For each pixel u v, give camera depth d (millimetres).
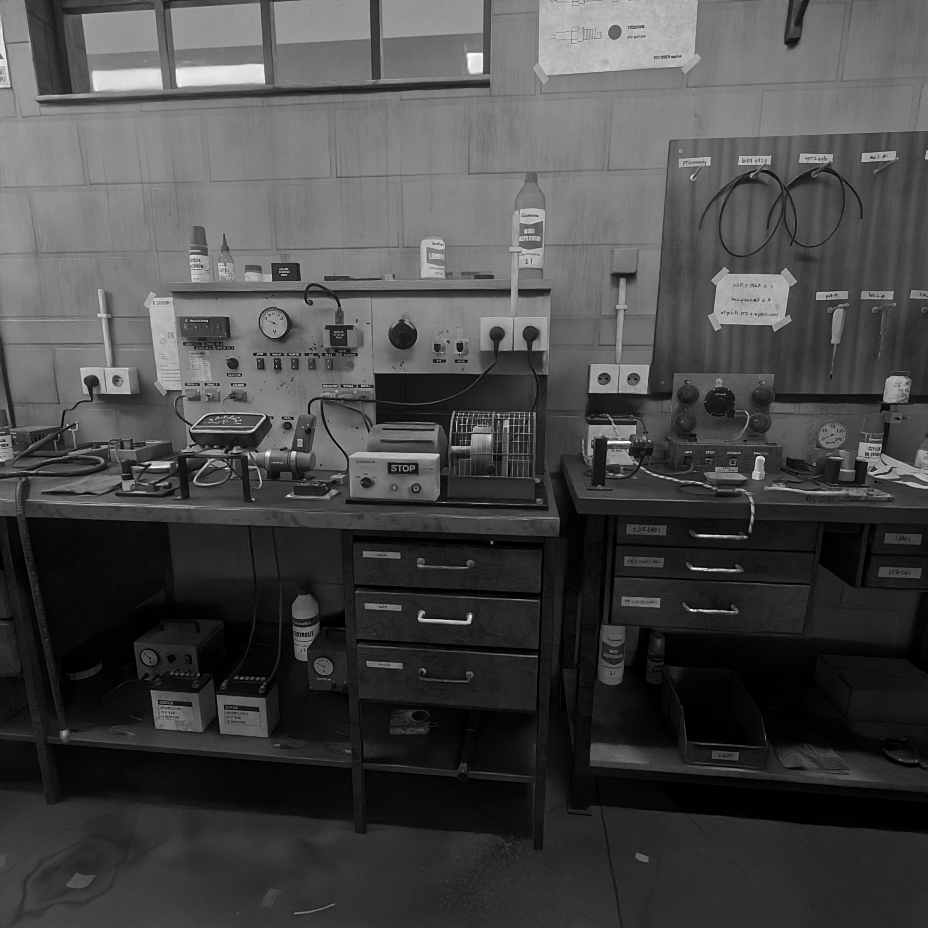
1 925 1191
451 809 1495
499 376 1755
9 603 1387
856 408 1664
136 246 1791
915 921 1205
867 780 1388
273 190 1709
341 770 1632
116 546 1732
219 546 1984
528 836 1413
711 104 1540
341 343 1513
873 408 1659
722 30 1501
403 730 1487
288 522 1236
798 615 1298
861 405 1661
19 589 1381
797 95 1514
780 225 1568
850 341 1611
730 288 1615
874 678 1638
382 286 1484
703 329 1647
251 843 1390
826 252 1570
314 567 1961
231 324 1561
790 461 1591
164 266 1794
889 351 1606
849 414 1670
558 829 1433
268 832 1422
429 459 1236
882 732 1563
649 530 1293
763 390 1560
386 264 1720
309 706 1604
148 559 1885
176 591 2041
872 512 1200
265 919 1205
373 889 1273
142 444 1781
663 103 1551
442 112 1616
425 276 1503
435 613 1253
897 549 1243
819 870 1323
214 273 1784
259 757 1415
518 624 1238
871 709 1596
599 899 1251
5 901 1242
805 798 1535
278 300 1533
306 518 1230
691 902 1245
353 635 1303
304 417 1456
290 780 1593
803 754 1460
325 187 1692
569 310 1692
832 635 1814
